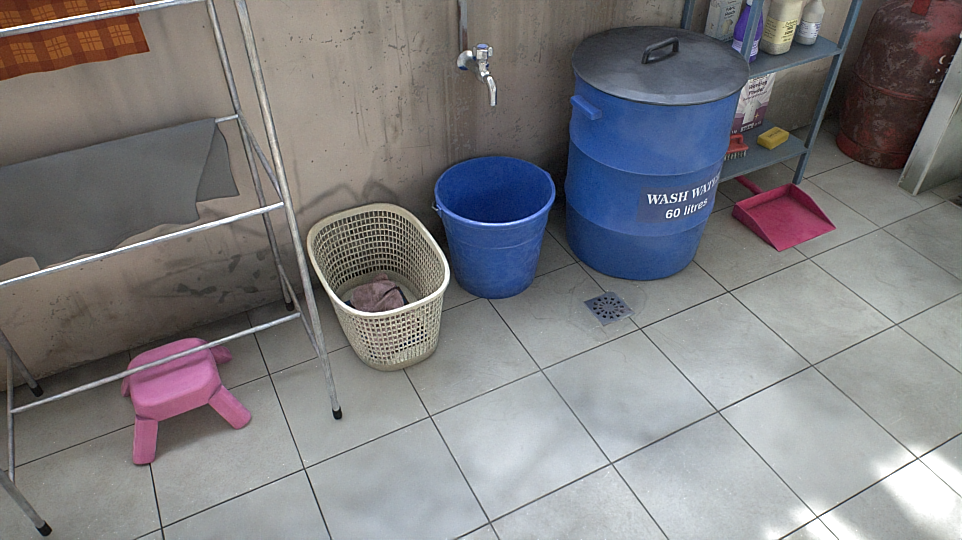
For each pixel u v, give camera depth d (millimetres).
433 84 1781
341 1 1550
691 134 1680
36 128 1416
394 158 1858
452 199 1959
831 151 2489
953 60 2034
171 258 1728
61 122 1431
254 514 1476
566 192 2005
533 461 1564
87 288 1672
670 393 1700
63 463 1573
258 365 1780
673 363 1771
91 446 1606
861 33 2455
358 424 1643
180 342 1667
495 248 1795
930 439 1595
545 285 1989
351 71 1658
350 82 1673
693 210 1852
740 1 2010
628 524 1450
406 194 1947
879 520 1450
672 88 1644
